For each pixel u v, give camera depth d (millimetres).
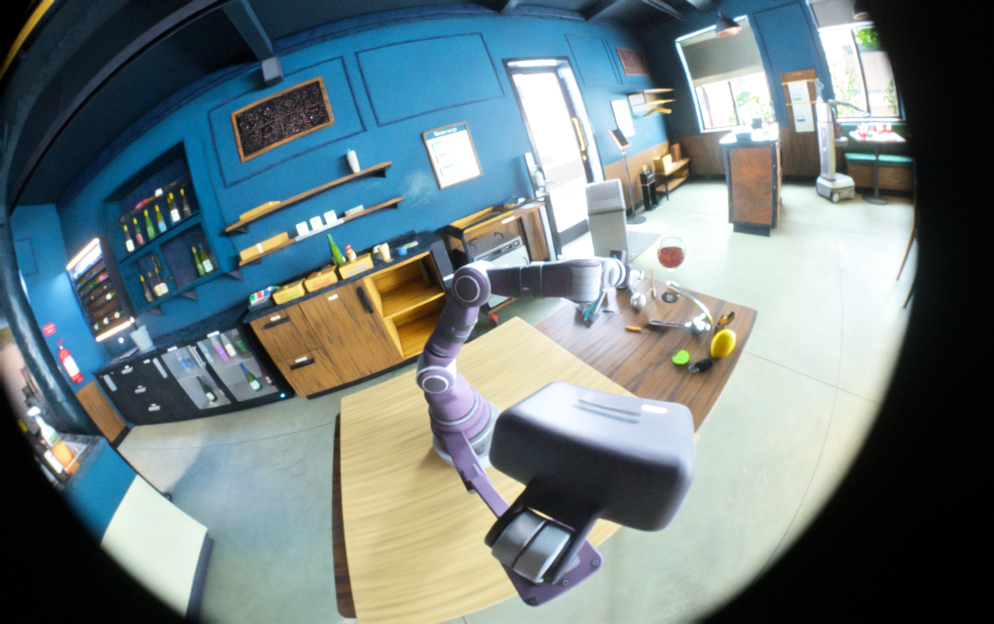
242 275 1784
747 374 561
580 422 77
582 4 2311
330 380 1597
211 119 1538
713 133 2594
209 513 461
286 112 1764
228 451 1020
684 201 2693
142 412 1014
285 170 1830
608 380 459
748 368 580
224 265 1517
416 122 2116
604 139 2815
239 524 474
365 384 1718
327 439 1201
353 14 1747
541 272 283
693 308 509
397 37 1959
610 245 1973
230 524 450
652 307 611
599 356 551
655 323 539
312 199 1928
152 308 1367
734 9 1252
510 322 844
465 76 2196
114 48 469
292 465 979
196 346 1314
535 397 105
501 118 2350
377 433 519
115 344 1182
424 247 1692
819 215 765
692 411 274
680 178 3211
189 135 1479
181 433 1095
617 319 645
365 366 1669
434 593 123
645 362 456
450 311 351
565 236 2994
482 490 236
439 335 364
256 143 1715
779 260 904
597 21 2628
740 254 1270
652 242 2187
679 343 443
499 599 100
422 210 2218
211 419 1357
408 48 2005
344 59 1848
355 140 1982
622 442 58
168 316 1514
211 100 1510
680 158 3252
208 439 1102
